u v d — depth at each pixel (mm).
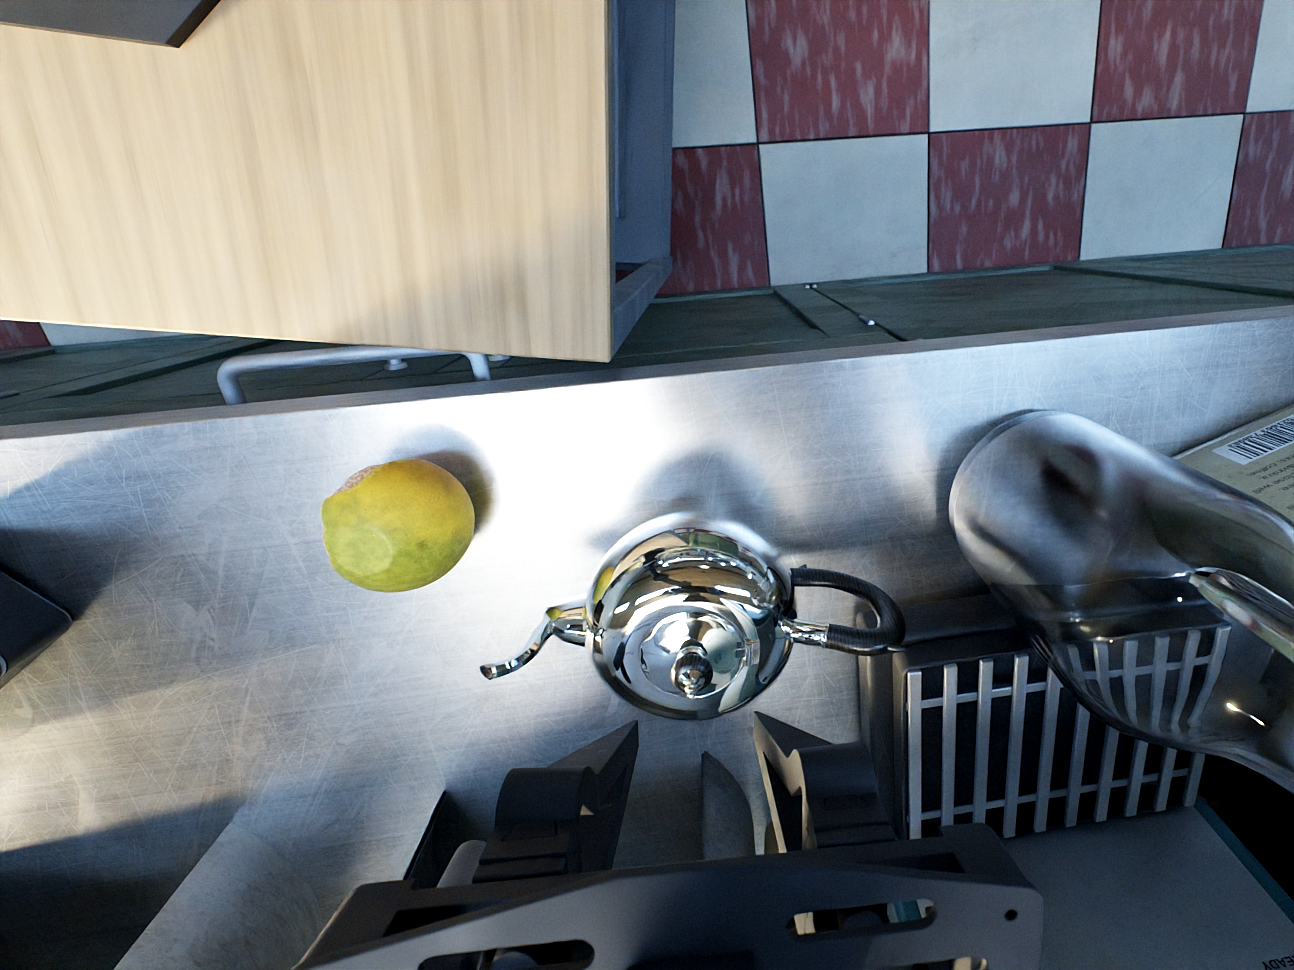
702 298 1063
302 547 400
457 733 465
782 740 212
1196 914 418
